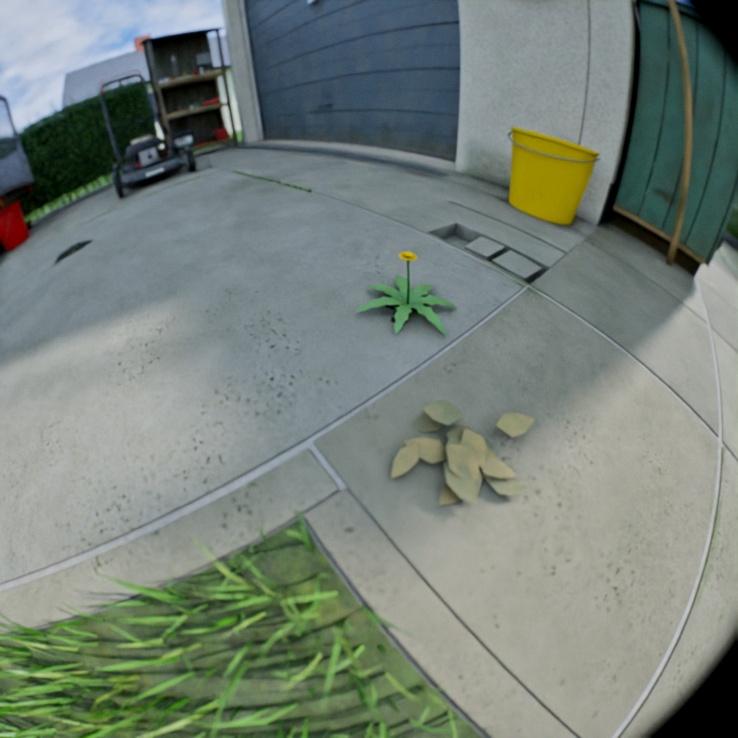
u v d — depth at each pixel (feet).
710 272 1.538
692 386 0.706
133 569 0.611
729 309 1.014
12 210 3.942
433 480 0.757
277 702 0.362
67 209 6.143
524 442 0.783
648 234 1.853
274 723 0.318
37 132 4.882
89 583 0.558
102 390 1.118
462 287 1.398
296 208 2.444
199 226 2.419
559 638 0.344
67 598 0.507
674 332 0.976
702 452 0.487
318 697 0.370
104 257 2.307
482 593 0.506
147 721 0.277
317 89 5.347
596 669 0.221
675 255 1.605
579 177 1.676
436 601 0.518
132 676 0.357
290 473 0.822
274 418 0.966
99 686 0.322
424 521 0.678
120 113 6.113
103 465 0.859
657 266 1.560
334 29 3.835
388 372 1.058
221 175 4.260
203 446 0.907
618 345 1.001
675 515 0.408
